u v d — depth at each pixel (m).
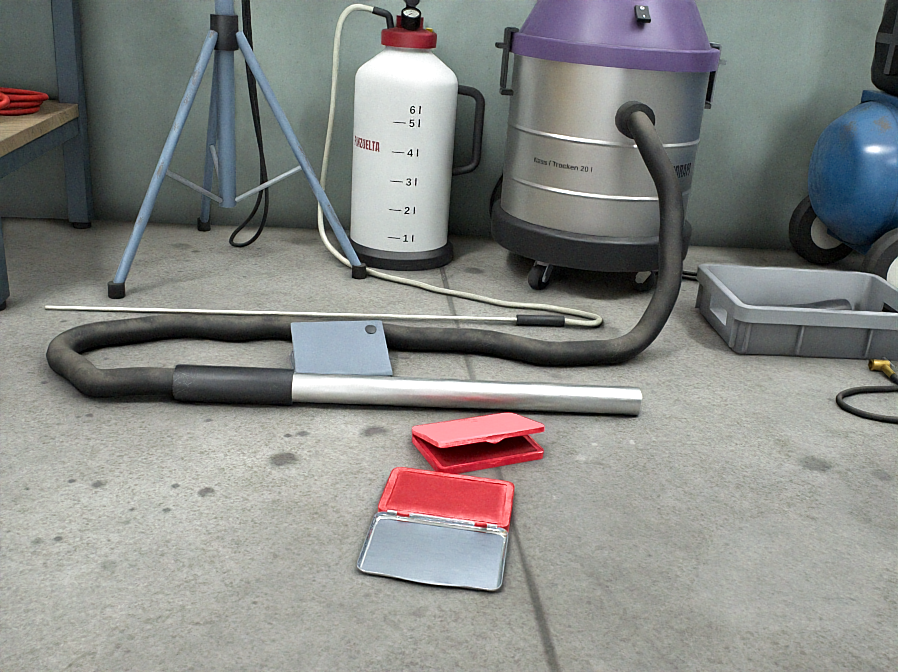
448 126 1.448
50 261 1.409
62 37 1.456
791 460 0.970
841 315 1.218
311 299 1.331
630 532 0.821
